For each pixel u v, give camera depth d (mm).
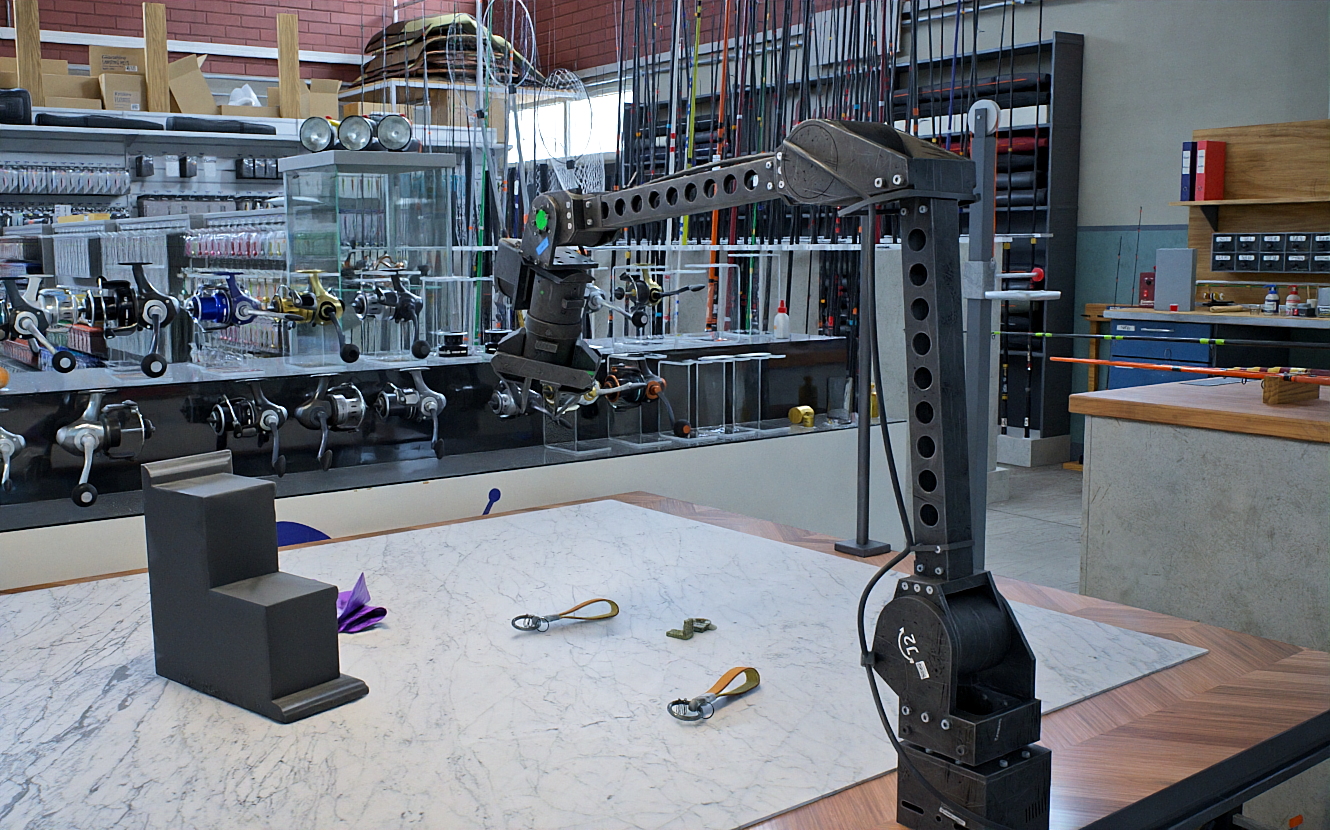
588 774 1120
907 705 1007
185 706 1295
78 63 10268
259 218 4445
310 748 1183
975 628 994
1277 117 6132
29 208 8329
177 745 1194
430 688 1340
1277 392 2657
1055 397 7100
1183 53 6497
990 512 5882
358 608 1605
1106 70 6860
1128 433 2764
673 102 5583
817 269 5090
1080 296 7091
